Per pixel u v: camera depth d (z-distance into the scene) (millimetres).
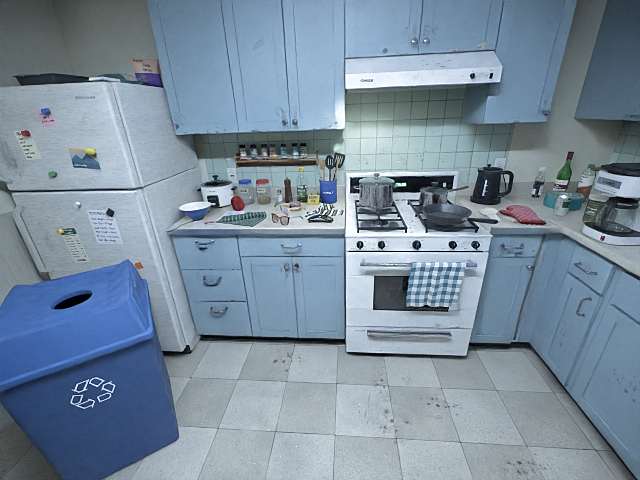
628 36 1495
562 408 1563
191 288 1888
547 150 1947
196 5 1519
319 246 1694
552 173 2002
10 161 1469
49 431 1126
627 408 1203
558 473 1290
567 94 1811
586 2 1630
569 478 1272
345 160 2075
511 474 1293
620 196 1224
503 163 1993
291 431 1504
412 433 1472
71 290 1282
